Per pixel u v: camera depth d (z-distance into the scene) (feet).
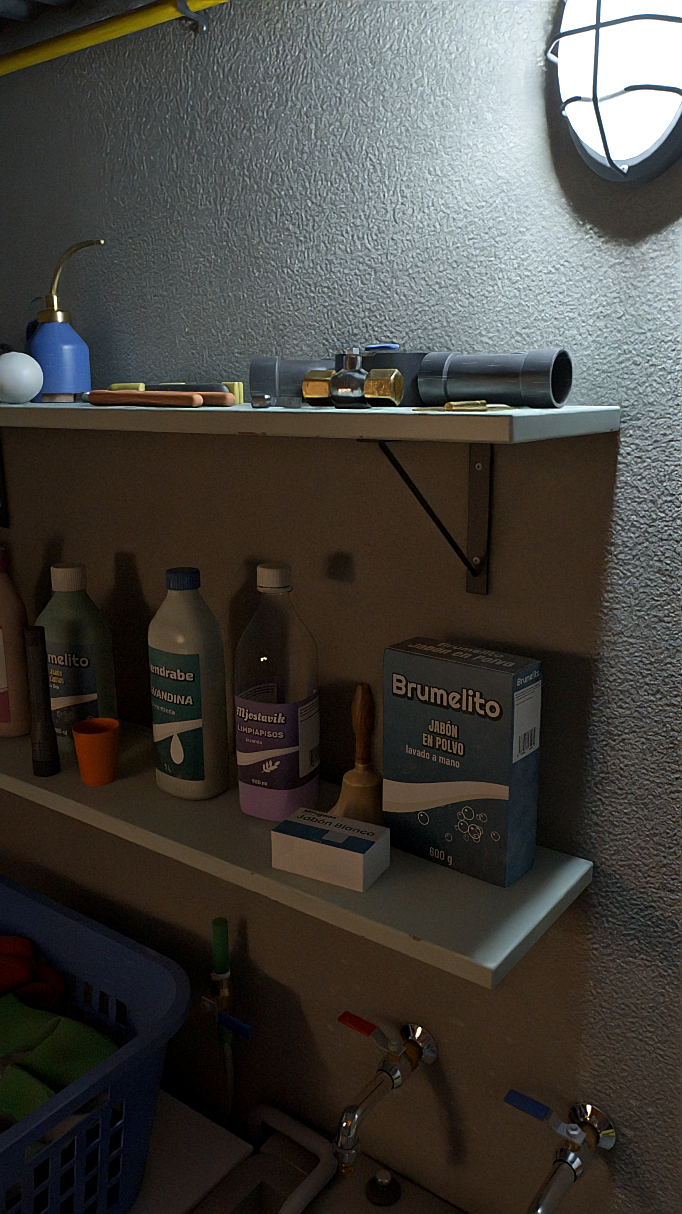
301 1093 4.195
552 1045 3.336
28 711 4.210
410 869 3.044
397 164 3.032
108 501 4.199
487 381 2.576
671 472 2.703
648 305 2.652
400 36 2.940
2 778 3.821
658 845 2.949
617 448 2.783
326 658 3.615
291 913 4.008
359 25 3.017
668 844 2.929
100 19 3.672
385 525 3.332
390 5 2.940
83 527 4.339
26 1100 3.574
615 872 3.056
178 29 3.454
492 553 3.099
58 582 3.881
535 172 2.770
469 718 2.880
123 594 4.262
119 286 3.895
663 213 2.581
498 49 2.765
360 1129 4.012
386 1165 3.960
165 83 3.540
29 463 4.489
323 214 3.235
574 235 2.737
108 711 3.981
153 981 3.933
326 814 3.134
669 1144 3.132
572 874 3.006
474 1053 3.556
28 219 4.153
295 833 3.003
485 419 2.228
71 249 3.626
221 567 3.858
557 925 3.227
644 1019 3.097
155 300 3.788
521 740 2.851
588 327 2.765
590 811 3.068
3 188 4.213
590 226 2.705
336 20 3.062
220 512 3.801
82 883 4.911
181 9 3.308
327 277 3.275
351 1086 3.994
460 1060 3.604
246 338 3.545
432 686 2.948
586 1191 3.371
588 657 2.967
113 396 3.074
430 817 3.052
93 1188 3.818
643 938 3.042
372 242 3.142
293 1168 3.929
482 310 2.954
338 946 3.878
